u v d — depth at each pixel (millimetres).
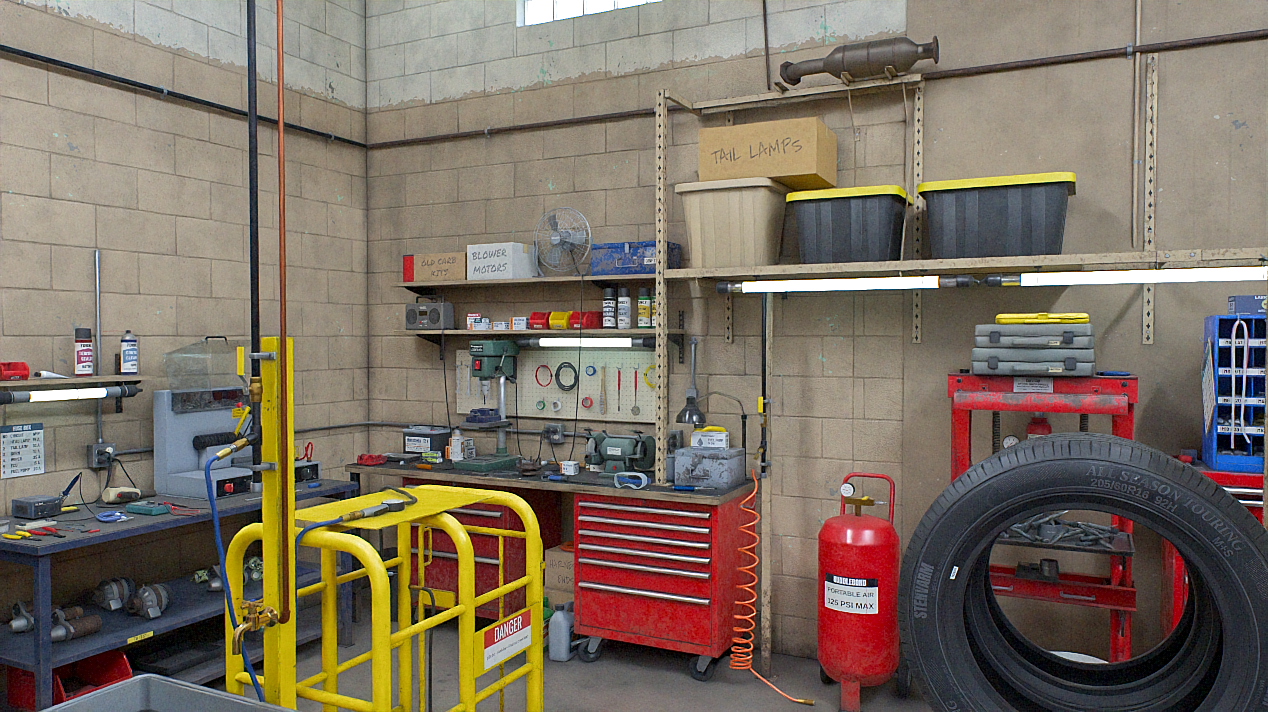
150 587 3874
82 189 4070
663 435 4295
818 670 4313
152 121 4372
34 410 3895
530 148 5133
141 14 4317
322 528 2541
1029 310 3962
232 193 4789
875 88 4195
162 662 4075
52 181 3952
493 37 5230
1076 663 1940
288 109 5121
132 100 4280
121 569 4258
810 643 4460
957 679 1640
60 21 3976
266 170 4987
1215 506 1462
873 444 4297
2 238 3773
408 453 5298
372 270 5688
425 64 5459
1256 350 3435
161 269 4424
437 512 2697
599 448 4609
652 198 4794
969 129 4056
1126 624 3421
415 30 5488
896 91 4211
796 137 3964
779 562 4523
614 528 4289
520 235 5178
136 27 4294
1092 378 3414
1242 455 3239
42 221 3915
